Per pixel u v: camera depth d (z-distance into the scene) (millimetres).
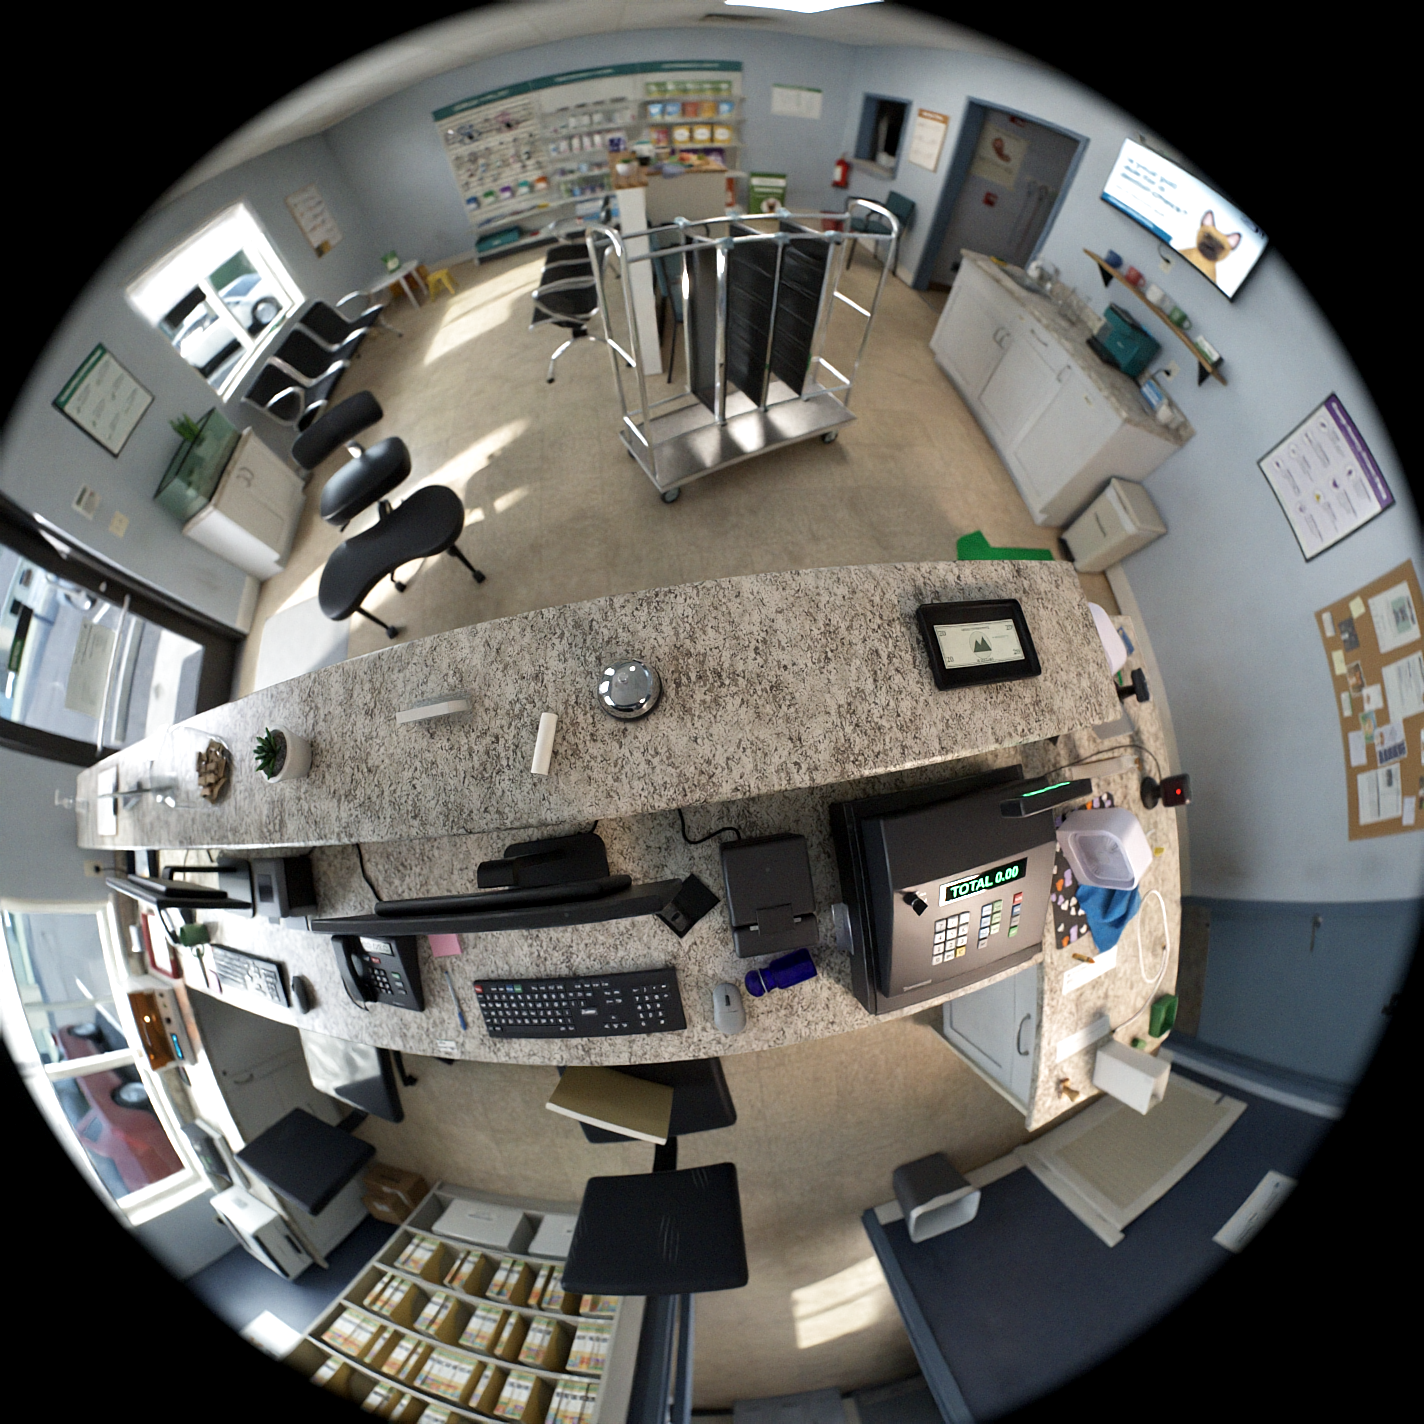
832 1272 1091
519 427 2006
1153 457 1107
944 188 1248
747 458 1748
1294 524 476
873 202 1843
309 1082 1185
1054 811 826
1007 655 568
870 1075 1374
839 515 1829
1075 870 780
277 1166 503
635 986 769
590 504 1871
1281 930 645
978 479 1880
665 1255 528
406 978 745
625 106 1213
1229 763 1091
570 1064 757
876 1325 883
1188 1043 1029
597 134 1479
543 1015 761
